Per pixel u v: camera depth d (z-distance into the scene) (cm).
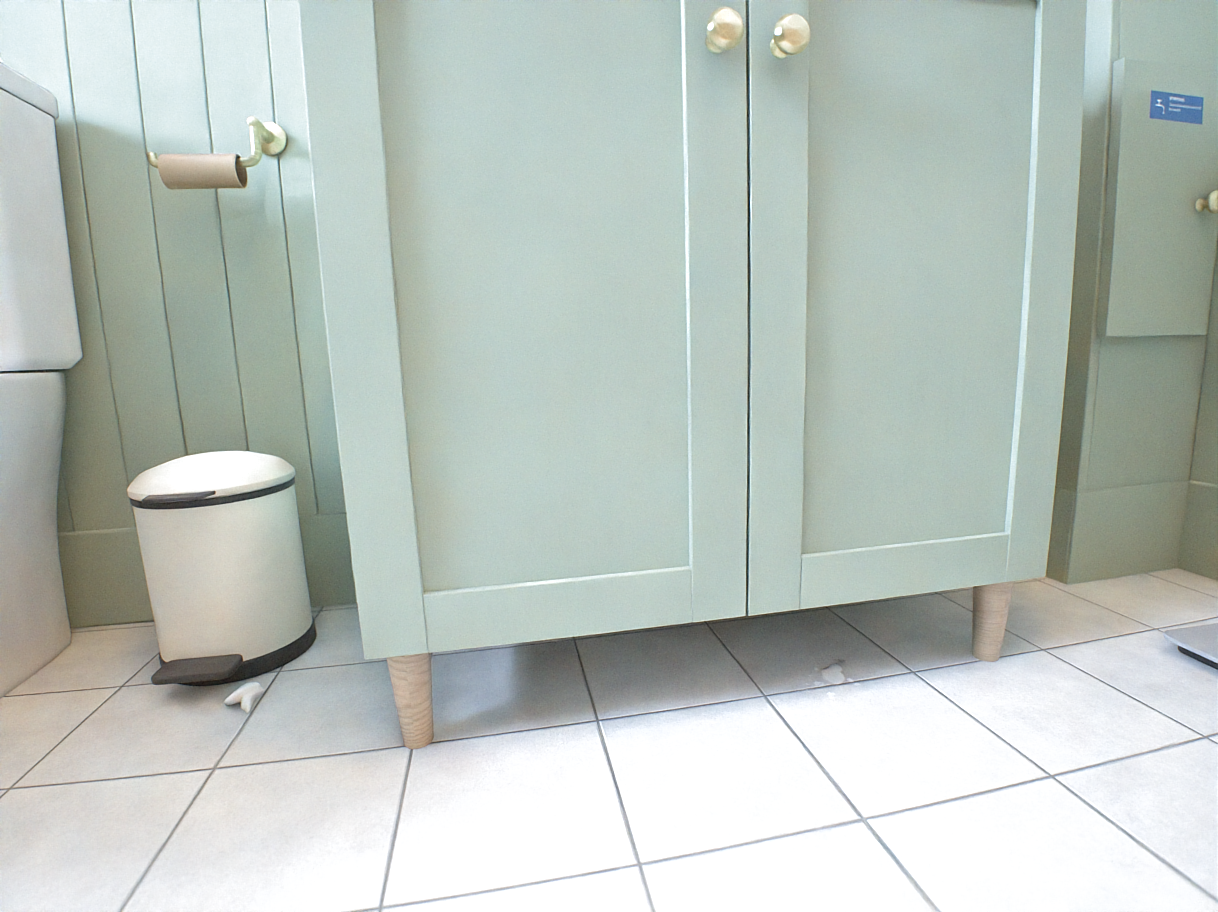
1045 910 40.5
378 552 55.0
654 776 56.8
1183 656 72.6
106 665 80.5
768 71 54.2
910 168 59.2
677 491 60.3
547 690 72.5
